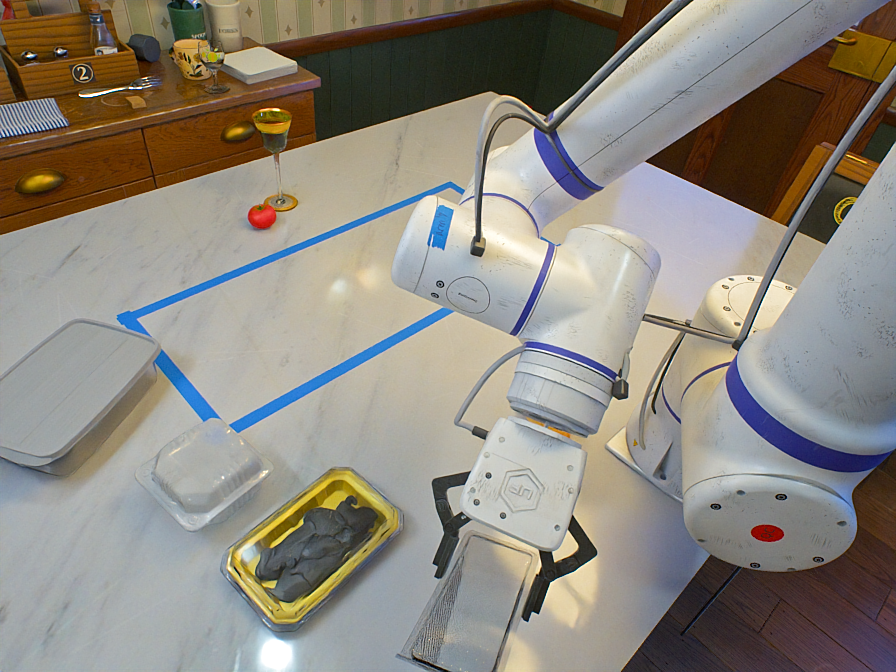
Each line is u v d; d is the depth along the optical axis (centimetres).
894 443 53.7
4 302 106.6
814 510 57.7
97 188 144.6
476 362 105.4
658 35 55.8
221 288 114.3
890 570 172.8
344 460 88.1
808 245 144.0
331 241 128.7
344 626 71.0
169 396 94.1
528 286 56.6
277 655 68.1
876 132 208.6
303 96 169.4
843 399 52.0
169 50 158.9
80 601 70.6
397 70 238.9
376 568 76.5
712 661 150.2
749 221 150.1
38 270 113.7
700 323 76.8
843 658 153.4
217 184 142.0
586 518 84.3
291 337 106.1
